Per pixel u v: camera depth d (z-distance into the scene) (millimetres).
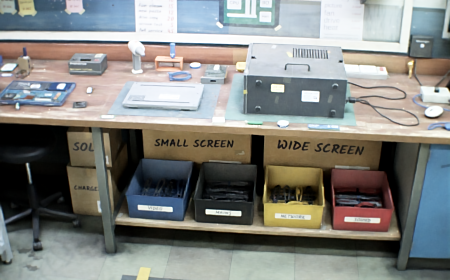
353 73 3047
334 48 2899
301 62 2738
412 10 2982
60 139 3542
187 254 3039
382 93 2901
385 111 2732
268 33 3119
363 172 3178
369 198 3105
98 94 2882
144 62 3229
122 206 3134
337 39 3093
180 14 3116
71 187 3245
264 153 3220
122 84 2982
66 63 3228
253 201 2932
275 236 3167
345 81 2574
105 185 2845
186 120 2648
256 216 3065
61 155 3594
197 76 3065
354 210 2894
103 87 2952
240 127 2599
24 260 2973
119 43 3223
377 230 2940
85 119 2658
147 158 3305
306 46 2918
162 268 2945
